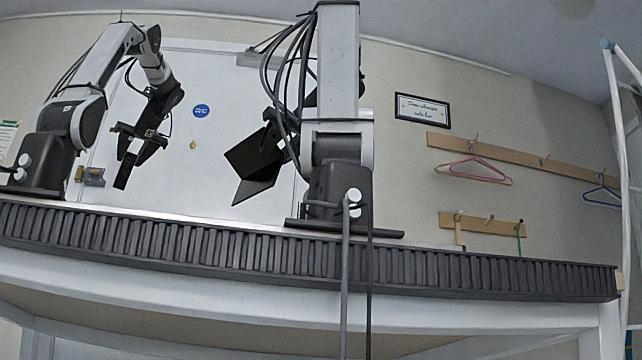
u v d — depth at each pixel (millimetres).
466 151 2006
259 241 406
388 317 445
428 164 1946
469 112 2137
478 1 1896
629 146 2255
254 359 1250
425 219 1835
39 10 1776
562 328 493
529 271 458
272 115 783
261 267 395
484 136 2099
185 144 1712
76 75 530
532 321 480
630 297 1977
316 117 547
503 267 452
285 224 455
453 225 1838
